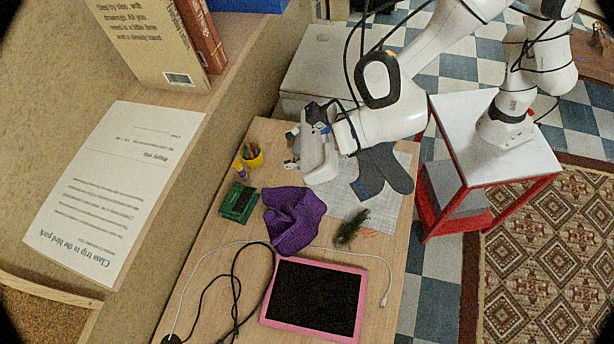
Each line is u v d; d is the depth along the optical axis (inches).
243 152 36.36
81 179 17.40
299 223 33.00
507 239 58.66
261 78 45.07
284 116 49.72
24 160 15.08
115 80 20.51
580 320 48.27
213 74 21.12
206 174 35.40
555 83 27.21
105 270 14.18
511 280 54.42
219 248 33.42
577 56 67.24
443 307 53.70
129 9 14.99
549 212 60.41
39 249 15.10
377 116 21.90
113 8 15.16
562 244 56.50
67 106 17.26
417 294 55.47
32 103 14.93
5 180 14.02
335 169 23.53
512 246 57.79
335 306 28.60
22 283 15.01
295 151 36.71
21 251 15.46
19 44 13.17
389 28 98.45
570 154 67.03
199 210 35.40
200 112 19.26
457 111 43.43
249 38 22.98
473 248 58.55
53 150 16.88
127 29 16.40
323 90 41.60
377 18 102.10
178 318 29.87
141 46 17.44
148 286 28.40
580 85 78.53
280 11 24.12
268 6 23.97
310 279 30.17
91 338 21.76
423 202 58.69
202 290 31.22
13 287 14.33
